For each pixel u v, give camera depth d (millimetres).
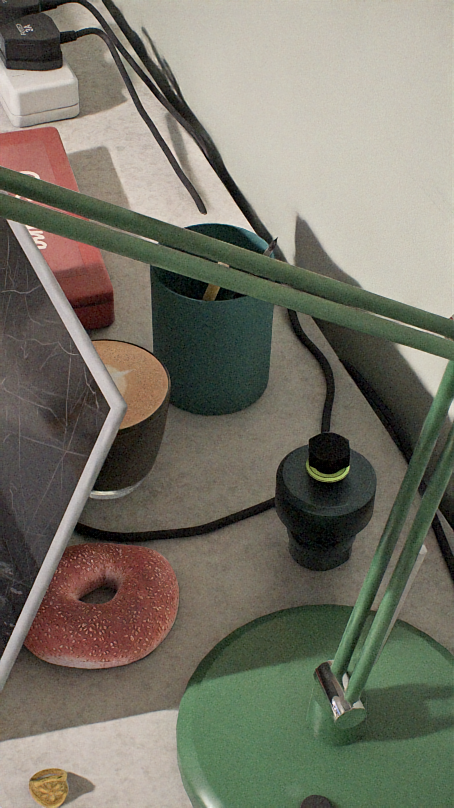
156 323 951
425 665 816
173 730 805
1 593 763
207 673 810
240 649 822
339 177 986
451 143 824
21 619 744
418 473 674
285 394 996
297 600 870
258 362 964
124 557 864
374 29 880
